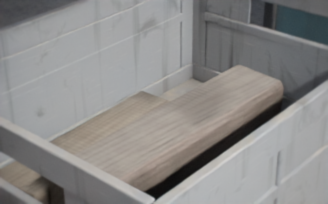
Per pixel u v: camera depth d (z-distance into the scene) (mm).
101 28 733
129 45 779
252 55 813
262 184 502
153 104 769
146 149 623
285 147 512
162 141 636
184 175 652
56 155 450
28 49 665
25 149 473
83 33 715
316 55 752
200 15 844
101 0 718
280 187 522
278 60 790
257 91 720
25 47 659
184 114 680
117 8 741
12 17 1694
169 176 633
